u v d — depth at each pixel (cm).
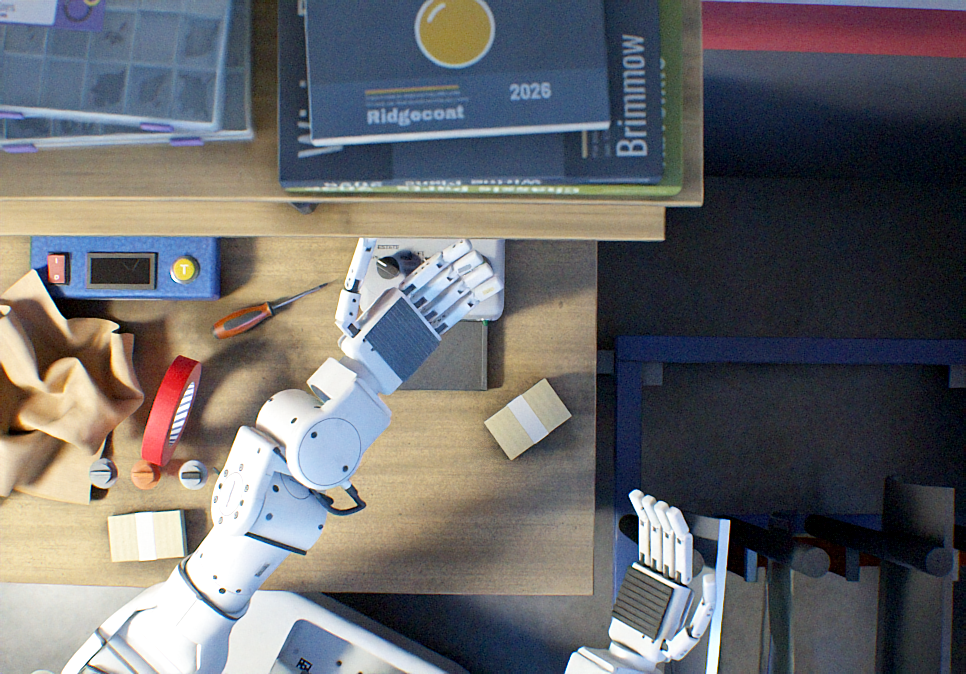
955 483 307.2
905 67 210.0
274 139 142.4
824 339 290.7
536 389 214.6
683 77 142.7
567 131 134.4
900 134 259.3
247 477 187.1
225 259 218.2
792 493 307.0
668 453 307.3
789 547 218.4
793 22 188.0
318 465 186.8
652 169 134.3
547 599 306.3
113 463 211.2
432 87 131.5
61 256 212.2
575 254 218.3
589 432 217.5
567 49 131.7
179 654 196.9
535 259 218.3
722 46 201.3
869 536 240.3
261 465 185.9
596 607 306.2
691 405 307.6
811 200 309.0
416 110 131.5
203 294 213.1
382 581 216.7
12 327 208.3
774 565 278.7
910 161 285.8
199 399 217.5
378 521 217.0
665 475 307.1
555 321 218.0
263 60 142.7
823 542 273.3
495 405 217.6
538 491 217.2
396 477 217.2
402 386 217.0
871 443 307.4
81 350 217.3
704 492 307.0
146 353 217.7
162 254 213.2
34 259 213.1
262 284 218.1
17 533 216.8
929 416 307.6
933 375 307.9
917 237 308.8
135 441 217.3
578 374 217.7
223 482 190.6
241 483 187.7
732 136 265.2
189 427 217.4
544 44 131.7
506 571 216.8
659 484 307.1
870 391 307.8
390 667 284.1
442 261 193.2
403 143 134.4
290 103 134.5
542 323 218.0
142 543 213.7
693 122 142.5
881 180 309.1
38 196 142.2
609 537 306.7
